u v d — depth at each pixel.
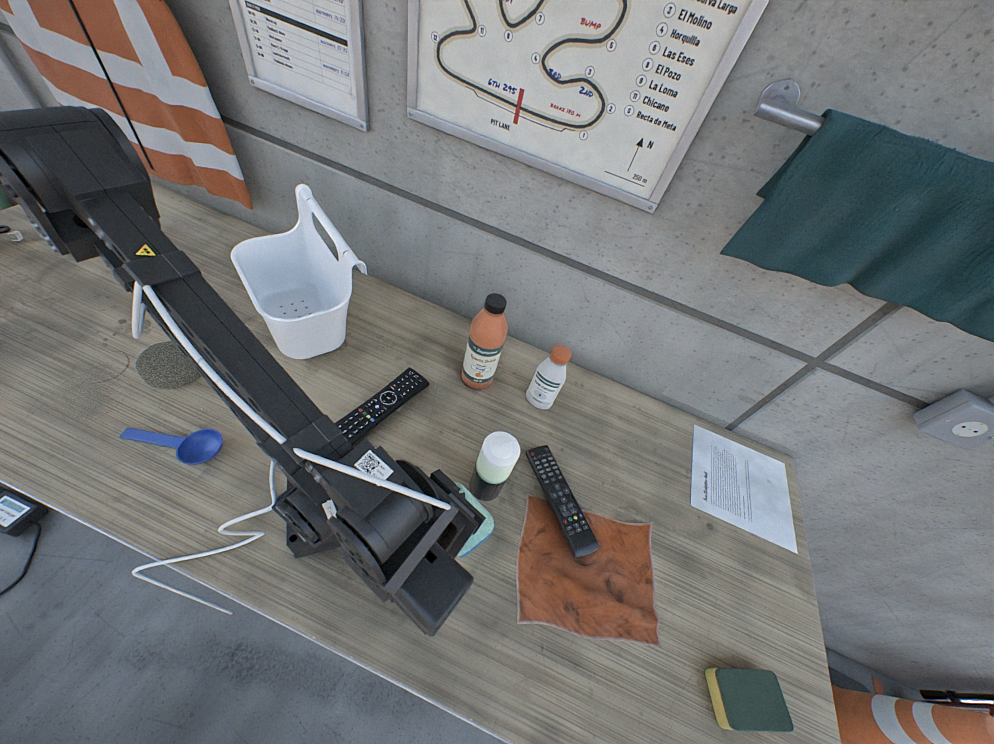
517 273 0.800
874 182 0.440
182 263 0.316
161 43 0.671
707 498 0.759
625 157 0.580
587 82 0.535
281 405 0.313
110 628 1.099
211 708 1.043
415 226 0.811
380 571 0.310
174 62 0.690
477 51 0.556
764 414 0.822
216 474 0.604
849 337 0.655
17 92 0.965
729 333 0.724
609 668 0.553
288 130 0.763
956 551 0.895
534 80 0.555
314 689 1.105
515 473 0.708
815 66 0.454
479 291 0.870
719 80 0.482
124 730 0.991
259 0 0.615
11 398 0.612
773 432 0.847
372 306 0.893
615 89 0.529
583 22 0.494
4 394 0.614
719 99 0.503
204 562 0.532
